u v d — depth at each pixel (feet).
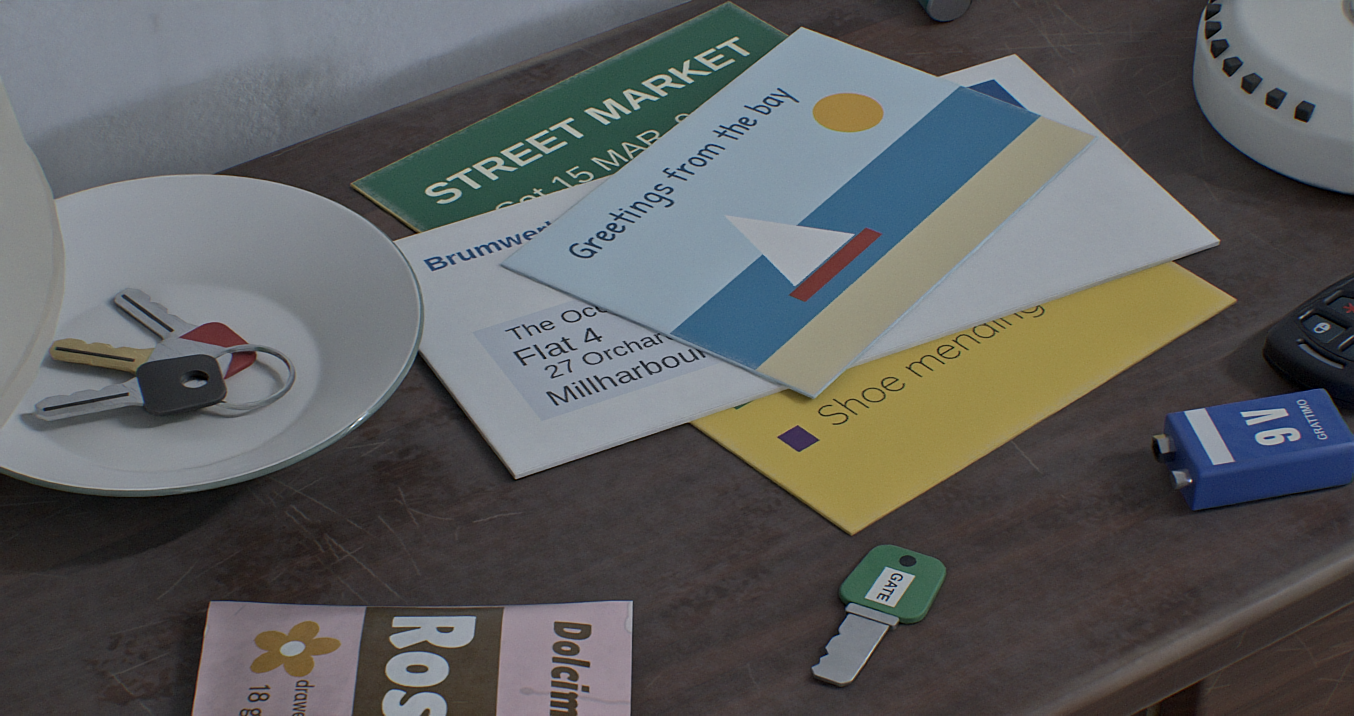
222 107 3.175
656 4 3.423
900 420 2.828
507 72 3.245
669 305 2.938
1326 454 2.720
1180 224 3.026
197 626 2.649
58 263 2.192
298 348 2.881
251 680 2.561
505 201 3.075
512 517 2.746
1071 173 3.088
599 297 2.948
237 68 3.153
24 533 2.737
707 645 2.627
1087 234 3.016
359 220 2.918
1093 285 2.965
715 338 2.901
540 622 2.604
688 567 2.697
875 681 2.593
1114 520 2.733
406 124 3.180
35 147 3.073
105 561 2.710
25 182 2.153
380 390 2.745
